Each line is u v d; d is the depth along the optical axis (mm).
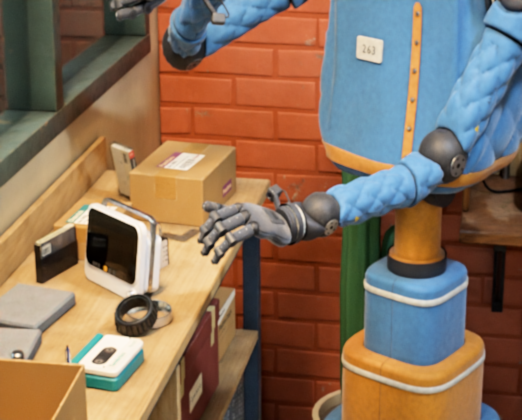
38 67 2674
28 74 2683
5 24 2662
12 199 2492
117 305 2234
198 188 2658
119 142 3167
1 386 1908
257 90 3455
